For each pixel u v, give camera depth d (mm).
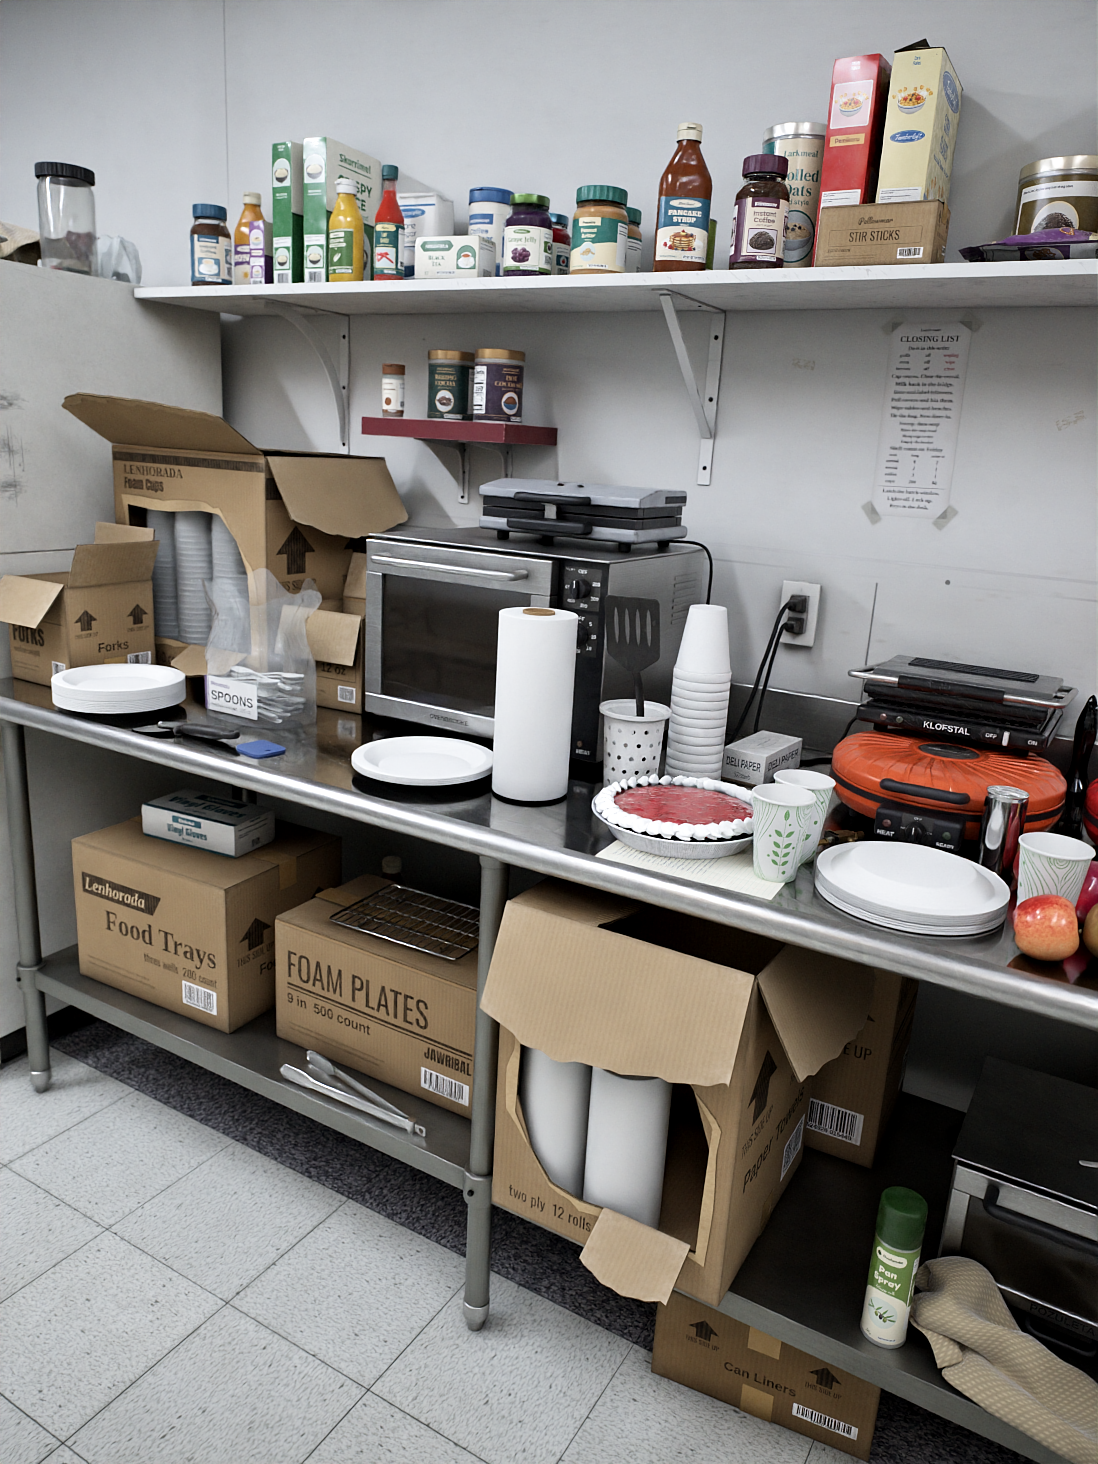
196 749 1725
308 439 2483
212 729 1766
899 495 1835
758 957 1694
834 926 1213
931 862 1304
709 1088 1359
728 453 1976
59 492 2204
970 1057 1970
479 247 1881
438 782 1568
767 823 1300
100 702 1843
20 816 2102
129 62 2533
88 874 2099
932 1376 1336
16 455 2109
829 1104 1731
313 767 1668
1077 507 1701
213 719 1906
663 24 1881
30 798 2273
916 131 1527
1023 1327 1421
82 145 2667
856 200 1585
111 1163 2070
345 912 1966
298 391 2470
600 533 1756
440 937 1882
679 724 1651
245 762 1673
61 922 2398
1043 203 1513
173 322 2370
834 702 1904
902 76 1522
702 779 1548
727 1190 1376
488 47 2059
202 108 2448
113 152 2618
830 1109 1732
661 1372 1662
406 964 1789
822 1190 1664
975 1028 1954
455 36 2089
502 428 1982
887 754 1544
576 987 1397
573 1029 1388
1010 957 1155
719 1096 1353
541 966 1424
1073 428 1682
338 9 2212
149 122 2539
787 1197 1644
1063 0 1578
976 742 1642
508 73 2048
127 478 2188
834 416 1865
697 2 1844
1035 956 1137
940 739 1656
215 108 2429
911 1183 1693
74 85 2640
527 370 2155
